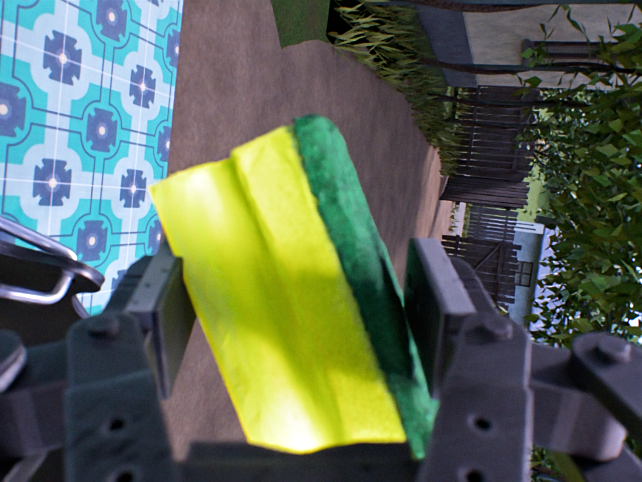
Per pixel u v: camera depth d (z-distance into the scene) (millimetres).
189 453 74
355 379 121
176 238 124
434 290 113
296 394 130
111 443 67
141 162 630
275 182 118
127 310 104
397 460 73
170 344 113
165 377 110
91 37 535
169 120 670
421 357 124
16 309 267
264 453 74
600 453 95
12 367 89
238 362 125
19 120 471
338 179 118
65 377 92
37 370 93
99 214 577
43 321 272
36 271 225
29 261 212
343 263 118
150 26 614
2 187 464
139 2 592
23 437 93
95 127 555
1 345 92
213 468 71
